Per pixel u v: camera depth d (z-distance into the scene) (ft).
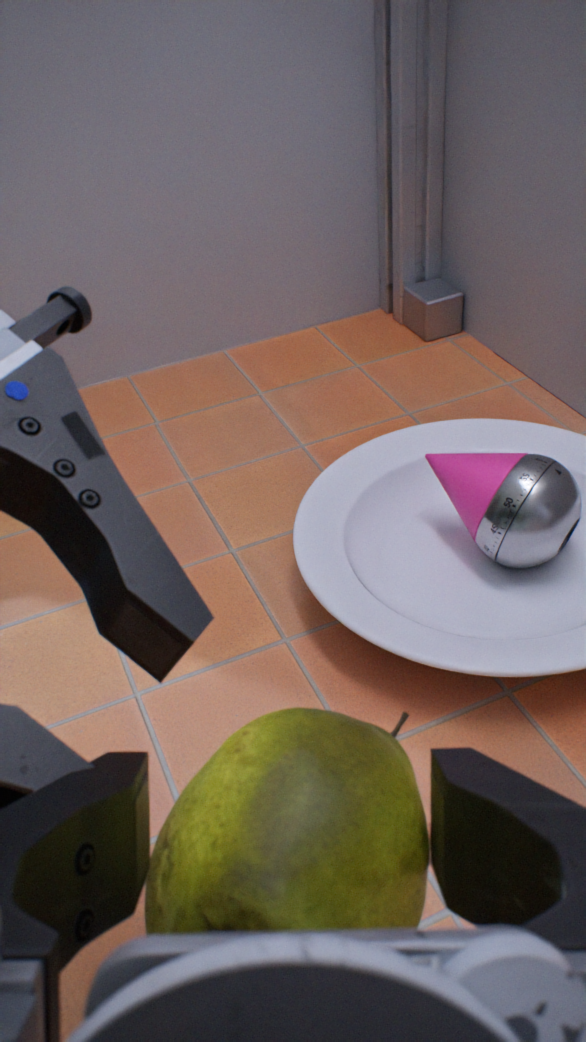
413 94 2.134
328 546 1.593
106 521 0.678
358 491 1.727
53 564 1.769
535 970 0.276
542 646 1.366
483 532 1.541
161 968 0.271
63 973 1.121
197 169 2.151
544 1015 0.277
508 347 2.260
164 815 1.294
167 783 1.337
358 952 0.267
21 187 2.009
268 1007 0.236
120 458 2.058
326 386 2.255
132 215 2.147
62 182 2.039
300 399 2.212
